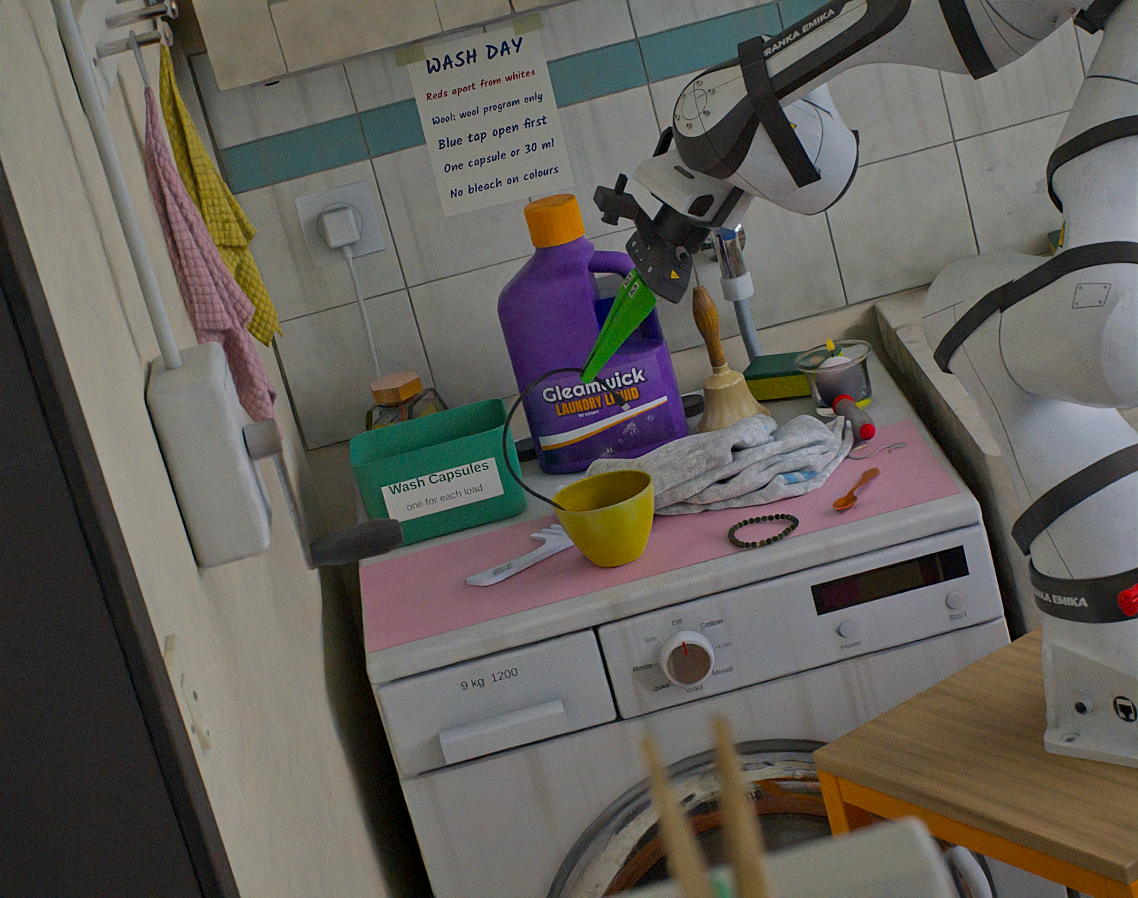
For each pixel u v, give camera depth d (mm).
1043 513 2334
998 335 2301
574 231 3086
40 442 1642
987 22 2505
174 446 2084
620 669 2811
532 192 3275
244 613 2334
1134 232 2264
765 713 2843
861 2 2540
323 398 3326
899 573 2806
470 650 2794
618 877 2829
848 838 543
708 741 2846
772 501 2922
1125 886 2194
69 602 1672
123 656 1685
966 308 2335
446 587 2929
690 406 3228
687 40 3240
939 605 2821
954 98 3287
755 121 2586
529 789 2845
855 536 2795
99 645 1681
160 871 1727
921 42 2526
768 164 2621
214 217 2485
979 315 2313
